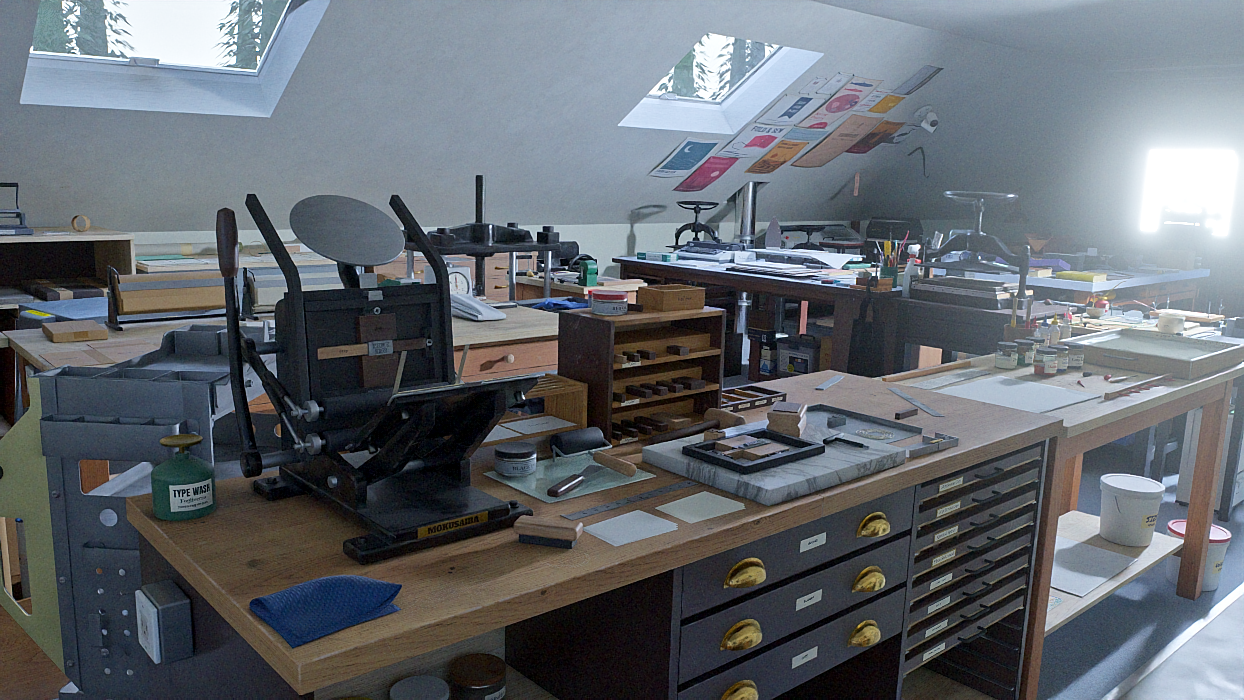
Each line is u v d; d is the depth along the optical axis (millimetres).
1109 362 3124
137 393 1763
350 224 1605
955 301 5269
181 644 1387
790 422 1970
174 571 1443
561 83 5969
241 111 5155
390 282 3718
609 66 5981
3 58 4169
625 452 1932
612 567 1376
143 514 1511
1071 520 3605
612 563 1379
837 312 5679
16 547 2655
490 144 6354
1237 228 9504
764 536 1602
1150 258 9247
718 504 1638
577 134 6643
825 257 6590
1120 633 3131
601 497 1659
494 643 1886
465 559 1377
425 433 1352
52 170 4997
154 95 4890
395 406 1287
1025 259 5136
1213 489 3331
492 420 1421
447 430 1481
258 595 1239
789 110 7429
